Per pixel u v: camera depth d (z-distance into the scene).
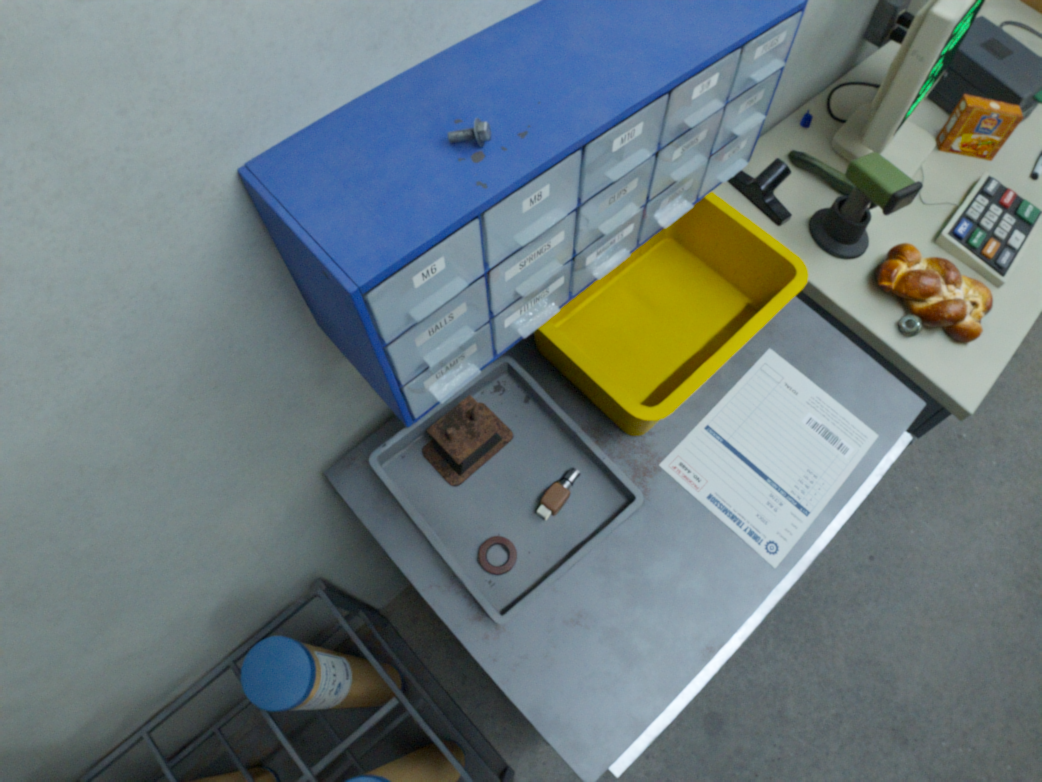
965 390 1.008
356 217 0.469
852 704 1.596
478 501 0.899
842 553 1.789
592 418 0.963
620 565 0.862
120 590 0.766
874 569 1.765
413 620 1.706
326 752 1.518
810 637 1.681
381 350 0.516
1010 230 1.135
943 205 1.200
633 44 0.568
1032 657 1.631
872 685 1.617
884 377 0.996
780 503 0.900
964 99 1.174
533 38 0.571
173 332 0.562
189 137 0.446
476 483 0.911
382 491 0.908
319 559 1.172
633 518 0.892
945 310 1.011
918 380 1.042
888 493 1.871
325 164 0.495
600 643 0.815
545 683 0.792
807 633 1.687
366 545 1.298
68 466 0.568
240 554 0.939
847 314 1.083
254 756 1.506
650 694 0.785
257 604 1.109
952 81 1.278
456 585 0.849
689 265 1.090
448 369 0.619
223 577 0.948
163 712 1.037
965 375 1.021
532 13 0.590
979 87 1.231
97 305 0.482
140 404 0.589
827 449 0.938
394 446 0.908
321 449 0.904
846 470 0.922
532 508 0.895
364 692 1.232
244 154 0.491
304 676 0.907
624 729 0.766
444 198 0.478
